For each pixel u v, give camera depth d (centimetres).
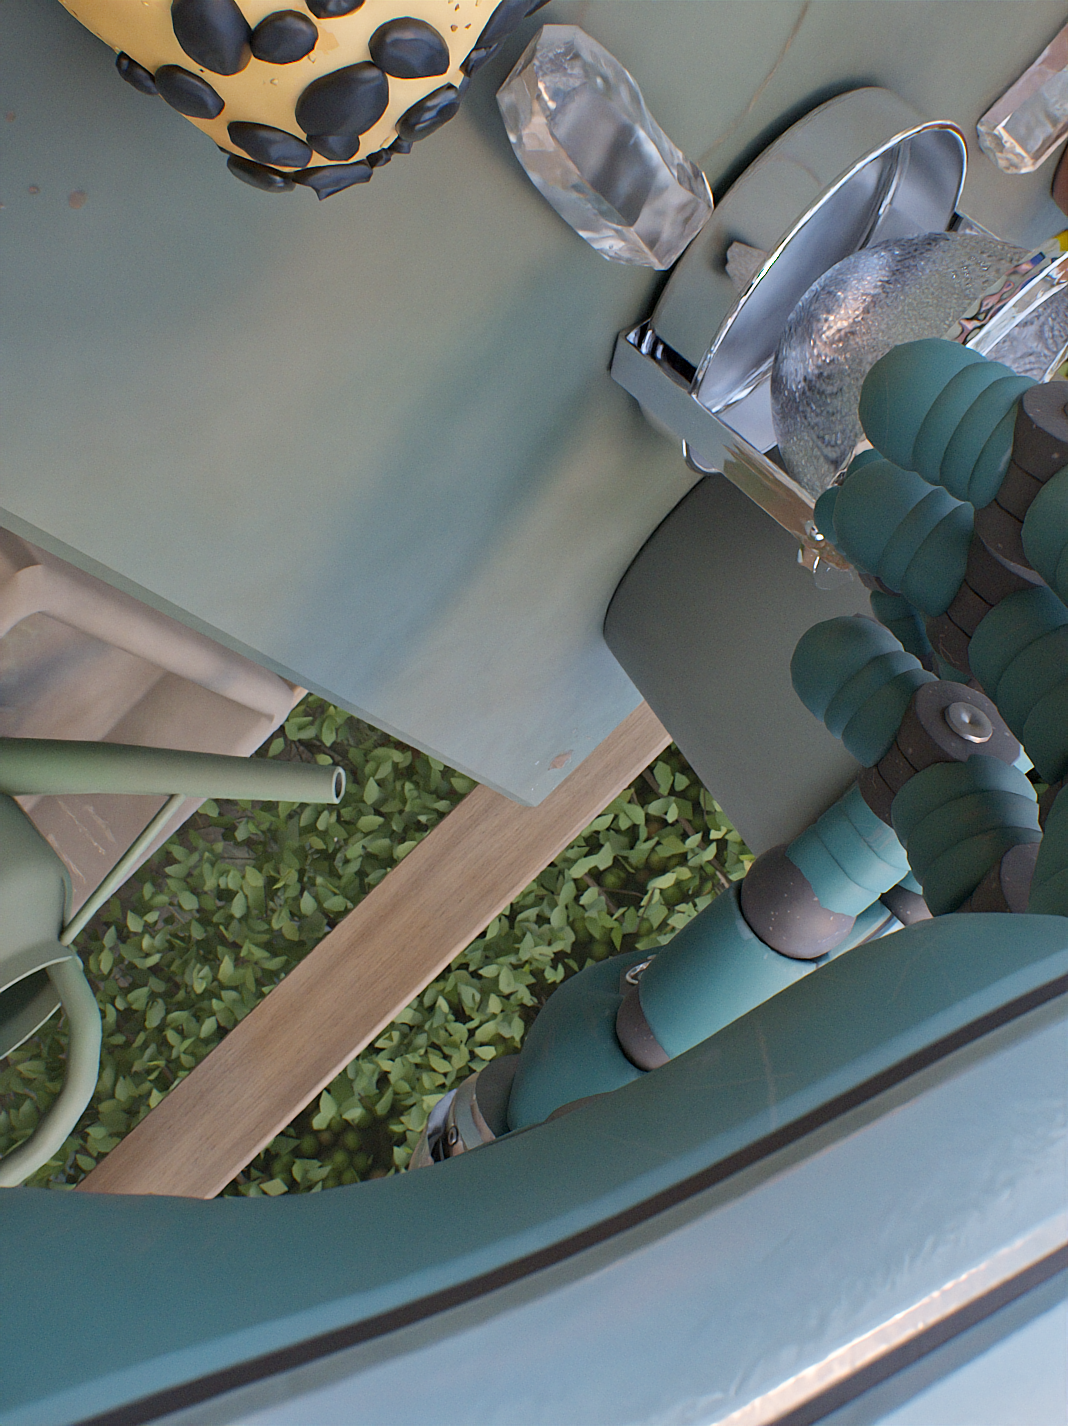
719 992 20.0
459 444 26.2
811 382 26.7
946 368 10.2
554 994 25.0
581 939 279.2
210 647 91.8
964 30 29.0
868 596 35.2
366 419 23.1
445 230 20.7
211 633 25.1
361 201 18.8
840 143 25.3
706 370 26.7
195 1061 268.5
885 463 11.9
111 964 278.1
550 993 280.1
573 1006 23.4
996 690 11.0
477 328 23.5
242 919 283.9
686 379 27.4
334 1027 101.5
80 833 106.4
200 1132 102.4
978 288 25.0
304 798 83.6
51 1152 79.9
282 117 12.3
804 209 24.9
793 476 28.8
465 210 20.7
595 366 28.0
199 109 12.2
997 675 10.9
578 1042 22.4
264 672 102.0
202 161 16.1
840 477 25.3
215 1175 101.3
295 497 23.2
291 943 300.0
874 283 26.0
